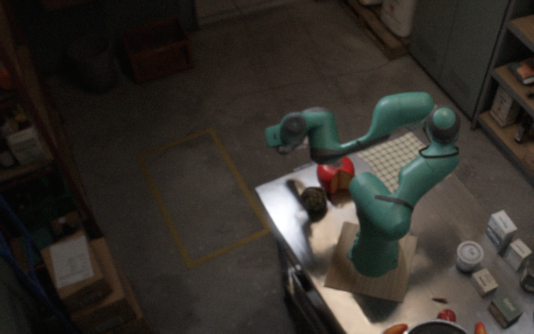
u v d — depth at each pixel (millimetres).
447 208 2170
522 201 3499
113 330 2070
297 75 3587
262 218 2888
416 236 2052
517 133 3510
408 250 1996
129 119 2984
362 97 3636
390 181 2165
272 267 2743
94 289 1883
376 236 1729
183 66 3301
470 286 1993
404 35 3903
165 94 3172
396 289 1890
